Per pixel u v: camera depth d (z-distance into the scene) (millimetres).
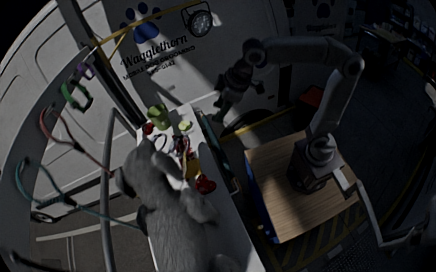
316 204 679
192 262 306
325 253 969
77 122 1127
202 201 455
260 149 946
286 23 1207
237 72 350
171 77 1240
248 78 362
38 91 793
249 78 365
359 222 1019
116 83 891
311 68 1756
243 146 1831
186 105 1208
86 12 684
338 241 992
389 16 2048
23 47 516
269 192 779
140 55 1041
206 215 455
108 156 693
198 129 1030
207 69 1307
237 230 625
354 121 1685
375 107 1722
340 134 1632
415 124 1322
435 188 433
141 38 968
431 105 1330
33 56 621
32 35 521
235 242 594
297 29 1312
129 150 1583
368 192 1149
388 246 224
